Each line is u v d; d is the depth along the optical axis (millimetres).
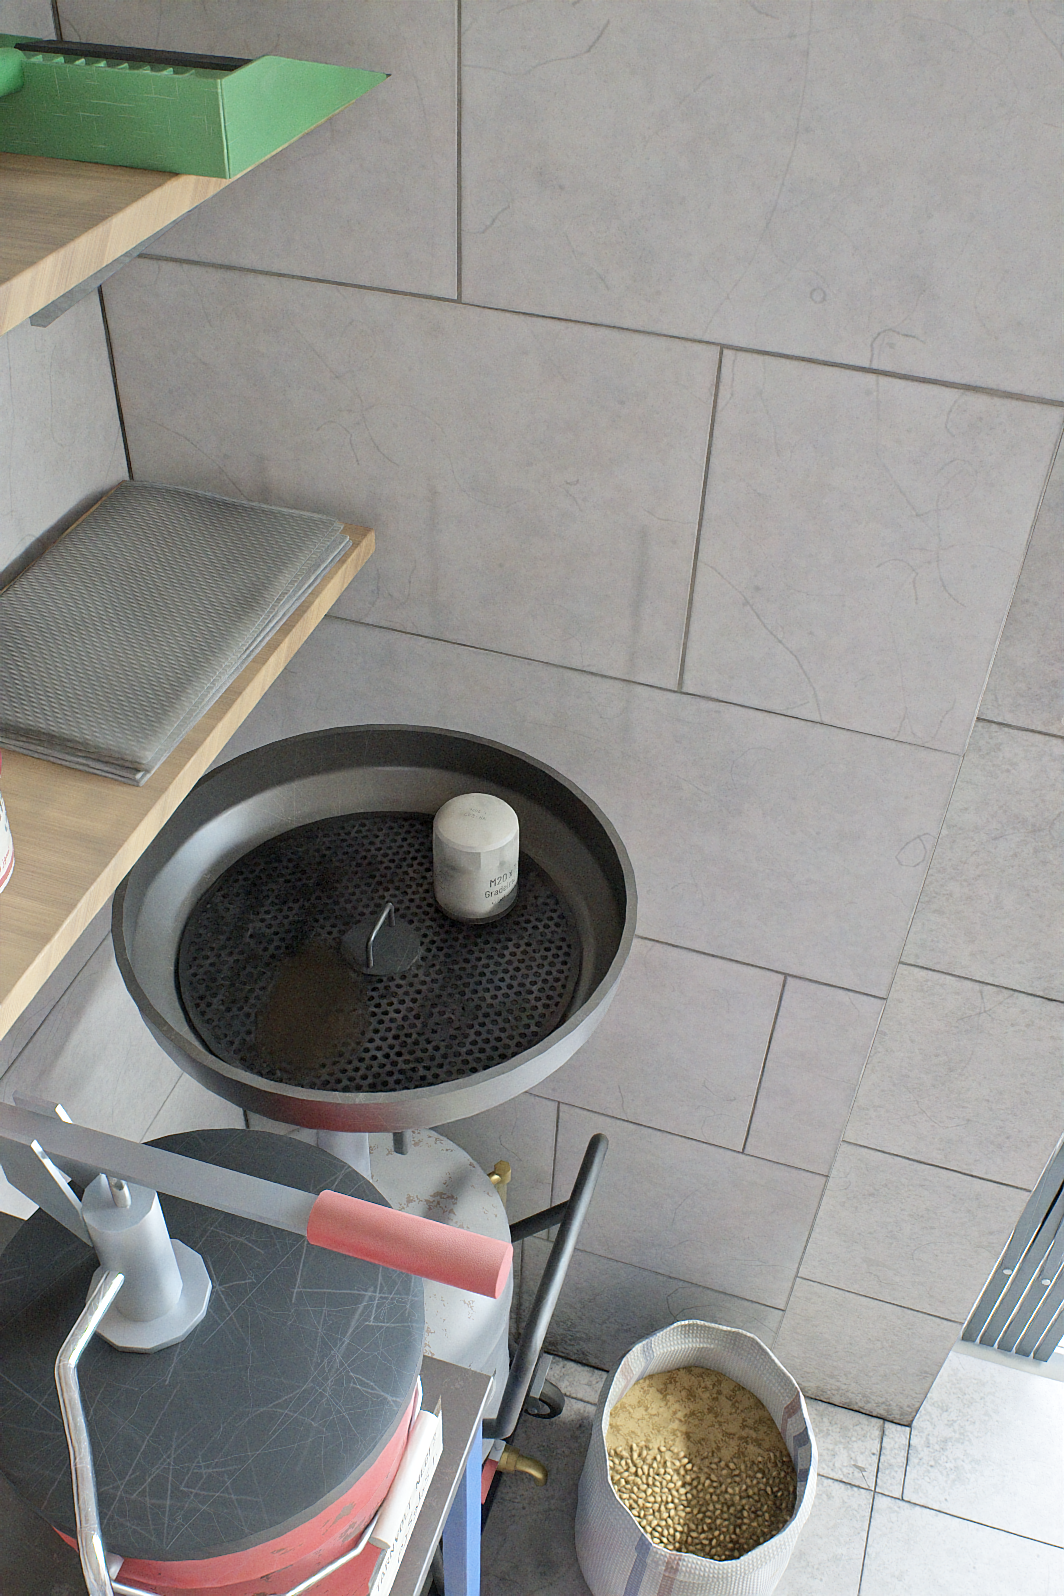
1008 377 864
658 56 806
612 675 1113
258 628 942
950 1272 1574
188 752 861
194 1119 1578
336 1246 622
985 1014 1295
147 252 995
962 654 1002
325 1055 977
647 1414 1632
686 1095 1430
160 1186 645
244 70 668
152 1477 683
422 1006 1087
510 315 942
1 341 932
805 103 798
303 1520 685
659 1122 1474
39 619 930
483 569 1085
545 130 854
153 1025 916
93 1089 1320
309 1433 703
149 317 1030
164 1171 650
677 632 1067
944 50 757
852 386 900
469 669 1155
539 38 820
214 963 1059
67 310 932
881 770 1091
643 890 1258
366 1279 769
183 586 969
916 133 790
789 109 803
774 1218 1524
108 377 1067
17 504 994
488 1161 1626
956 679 1016
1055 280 818
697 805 1174
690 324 907
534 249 906
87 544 1003
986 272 827
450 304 950
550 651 1117
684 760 1147
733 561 1011
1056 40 737
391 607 1138
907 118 786
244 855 1124
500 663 1140
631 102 828
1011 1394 1865
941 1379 1879
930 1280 1596
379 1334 745
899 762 1081
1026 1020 1284
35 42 863
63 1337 736
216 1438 699
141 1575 717
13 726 850
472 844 1025
